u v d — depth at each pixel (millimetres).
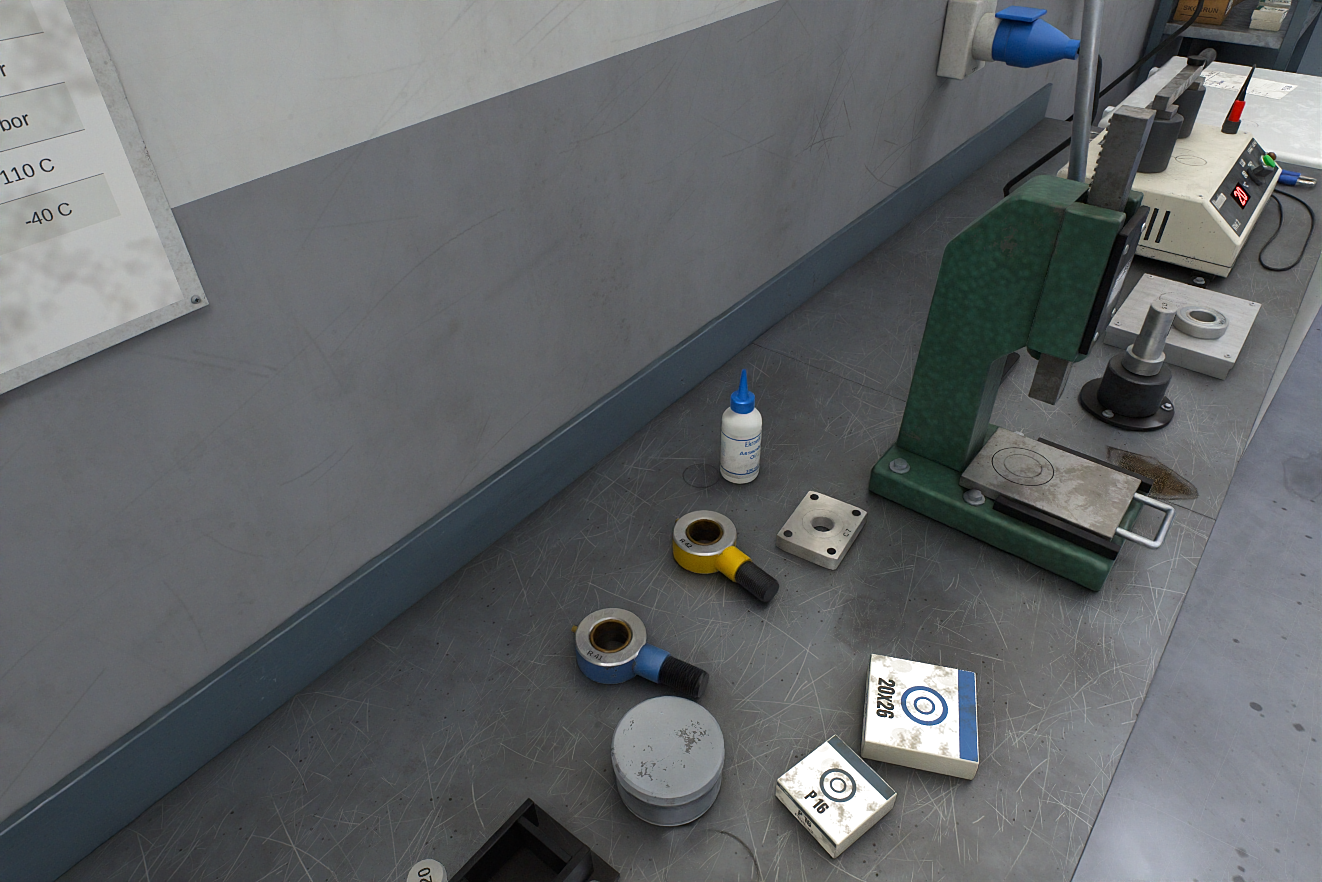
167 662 617
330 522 690
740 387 851
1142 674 709
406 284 660
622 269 870
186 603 611
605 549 839
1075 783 635
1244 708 1669
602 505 889
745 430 864
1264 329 1131
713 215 966
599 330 878
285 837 617
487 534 840
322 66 540
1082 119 711
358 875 594
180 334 534
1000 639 742
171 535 581
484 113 656
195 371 551
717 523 824
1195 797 1528
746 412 860
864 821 594
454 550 809
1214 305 1128
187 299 522
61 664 553
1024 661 723
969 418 822
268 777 655
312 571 694
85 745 589
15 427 478
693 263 971
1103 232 652
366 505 714
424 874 470
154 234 492
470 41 621
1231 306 1125
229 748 675
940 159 1451
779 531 831
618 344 914
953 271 754
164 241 498
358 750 671
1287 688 1702
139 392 527
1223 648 1783
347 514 701
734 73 894
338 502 688
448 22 601
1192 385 1033
